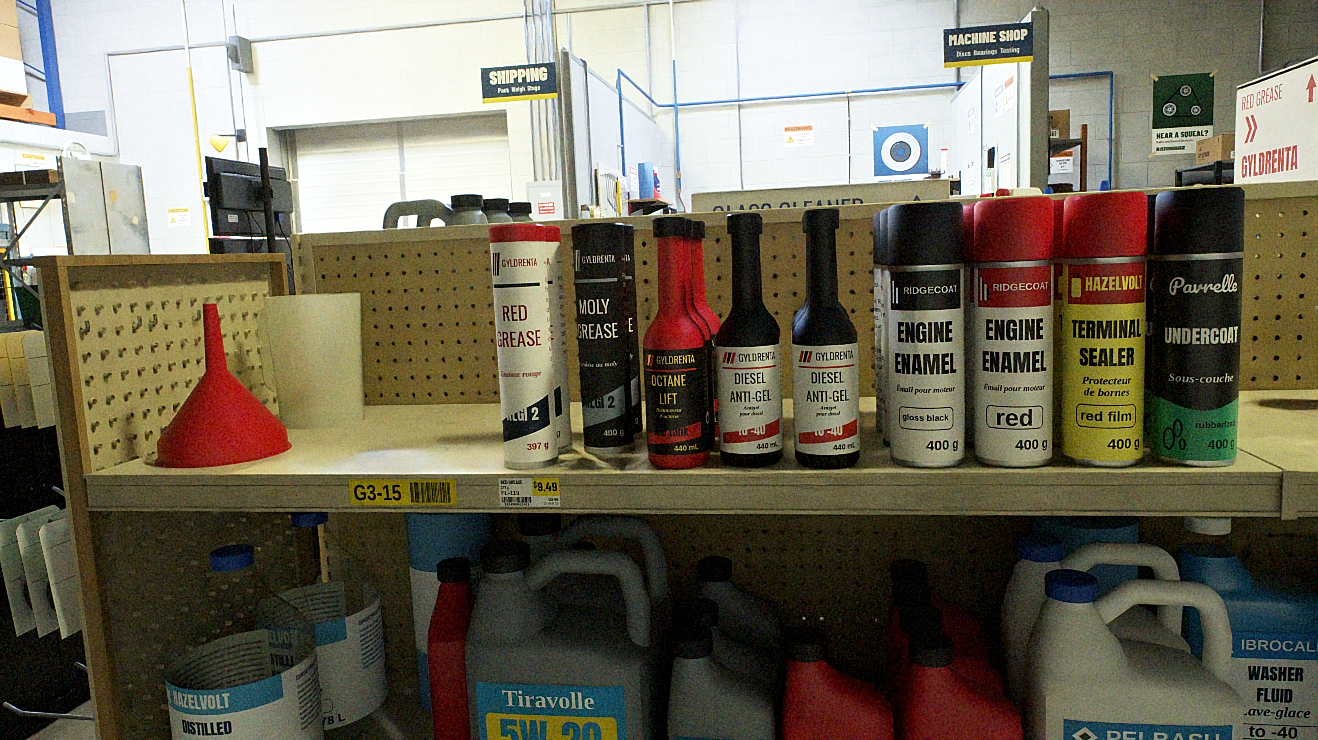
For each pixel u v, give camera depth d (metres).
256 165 3.916
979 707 0.821
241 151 8.517
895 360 0.808
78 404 0.928
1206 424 0.756
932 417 0.793
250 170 3.854
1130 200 0.746
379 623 1.194
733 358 0.821
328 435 1.092
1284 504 0.736
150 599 1.055
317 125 8.480
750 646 1.059
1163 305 0.769
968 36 4.689
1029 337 0.771
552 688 0.884
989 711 0.820
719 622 1.064
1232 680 0.973
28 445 2.416
